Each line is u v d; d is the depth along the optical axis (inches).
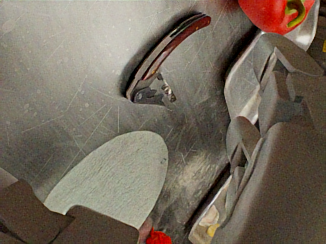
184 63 14.16
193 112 16.93
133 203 16.57
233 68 16.18
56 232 3.77
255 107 22.49
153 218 19.33
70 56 9.47
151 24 11.44
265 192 3.30
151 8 11.07
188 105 16.18
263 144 4.00
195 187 22.26
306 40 23.64
